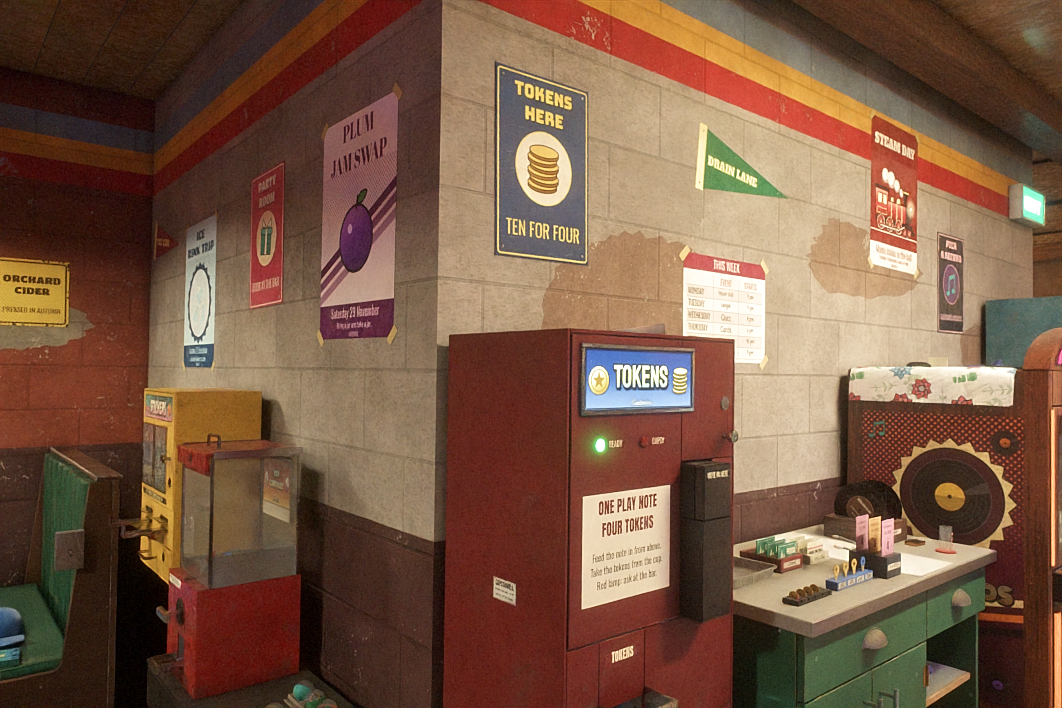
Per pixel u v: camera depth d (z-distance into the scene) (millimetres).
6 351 3275
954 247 3401
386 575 1749
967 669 2256
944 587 2045
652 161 2060
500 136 1715
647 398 1418
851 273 2782
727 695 1583
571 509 1293
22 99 3320
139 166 3622
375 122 1845
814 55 2623
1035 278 7394
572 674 1294
